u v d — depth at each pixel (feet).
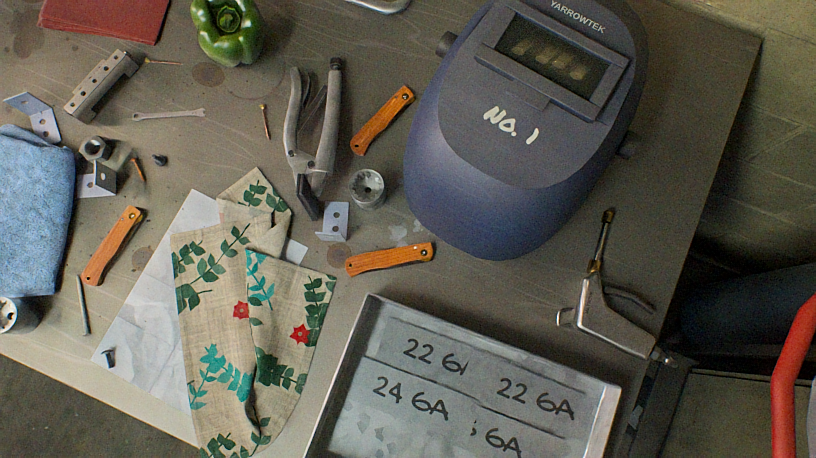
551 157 1.816
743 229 4.550
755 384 2.922
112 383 2.237
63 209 2.310
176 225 2.351
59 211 2.302
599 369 2.216
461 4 2.523
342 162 2.393
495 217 1.865
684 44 2.469
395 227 2.335
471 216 1.924
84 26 2.512
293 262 2.314
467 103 1.855
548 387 2.190
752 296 3.722
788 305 3.332
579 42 1.828
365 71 2.470
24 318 2.190
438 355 2.221
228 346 2.244
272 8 2.535
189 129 2.433
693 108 2.413
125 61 2.397
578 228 2.323
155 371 2.241
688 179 2.354
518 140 1.829
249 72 2.478
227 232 2.313
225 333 2.256
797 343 1.507
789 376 1.485
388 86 2.455
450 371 2.209
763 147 3.382
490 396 2.186
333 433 2.185
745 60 2.450
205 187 2.383
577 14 1.909
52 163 2.279
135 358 2.251
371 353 2.239
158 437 5.025
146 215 2.364
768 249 4.722
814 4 2.271
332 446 2.176
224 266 2.287
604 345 2.233
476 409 2.178
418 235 2.329
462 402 2.184
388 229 2.336
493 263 2.302
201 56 2.496
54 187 2.294
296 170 2.252
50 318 2.290
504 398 2.184
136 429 5.041
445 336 2.247
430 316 2.104
